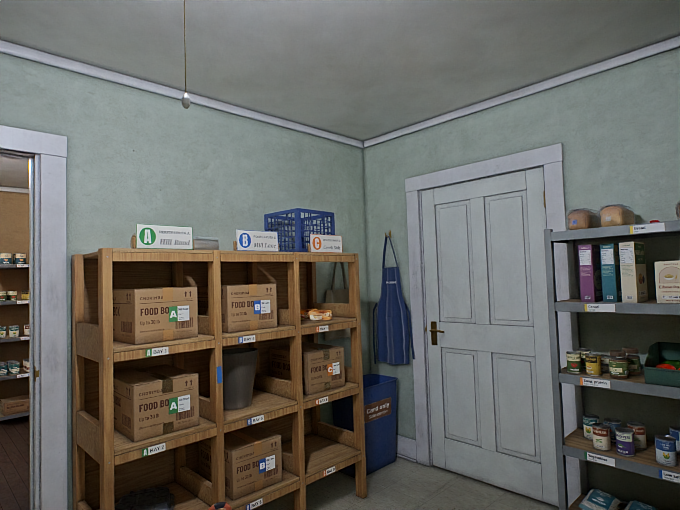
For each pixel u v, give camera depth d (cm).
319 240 266.9
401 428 343.5
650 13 199.4
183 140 263.8
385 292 354.4
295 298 250.4
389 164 354.4
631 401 233.9
